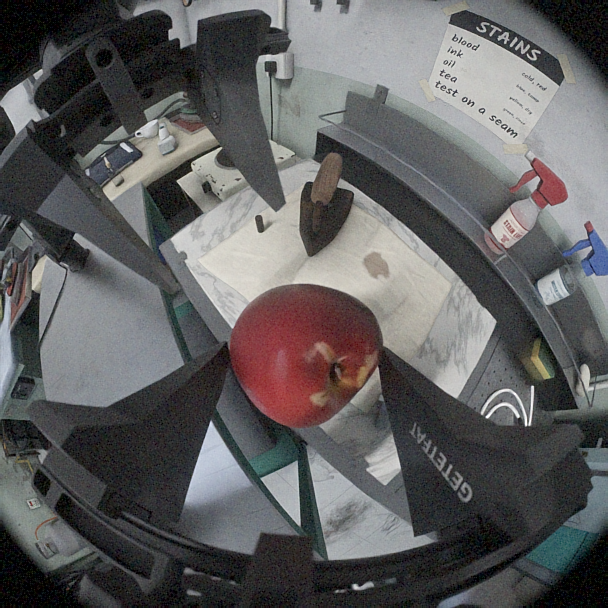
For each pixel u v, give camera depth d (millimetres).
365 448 258
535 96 98
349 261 357
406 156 389
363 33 204
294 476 953
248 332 76
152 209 500
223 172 512
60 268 325
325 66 332
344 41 243
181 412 60
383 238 379
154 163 532
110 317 297
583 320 211
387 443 261
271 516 212
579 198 140
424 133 315
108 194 484
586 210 137
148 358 280
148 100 52
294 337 68
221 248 354
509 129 184
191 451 63
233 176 505
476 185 308
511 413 278
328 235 335
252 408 809
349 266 353
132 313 303
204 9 231
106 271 328
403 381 71
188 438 62
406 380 69
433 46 155
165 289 59
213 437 250
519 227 233
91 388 248
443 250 398
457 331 324
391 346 310
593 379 208
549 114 100
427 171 375
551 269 254
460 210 338
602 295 159
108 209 52
